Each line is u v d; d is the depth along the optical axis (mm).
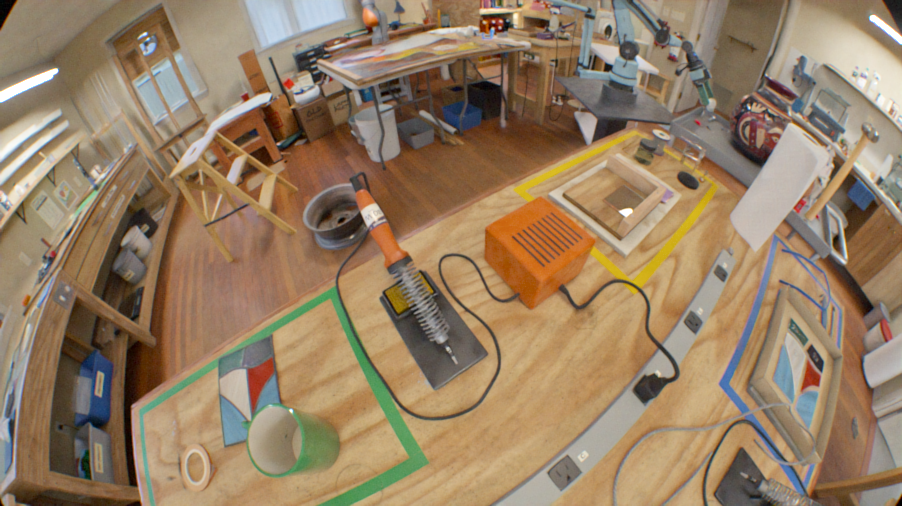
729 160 532
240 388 349
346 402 341
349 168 2068
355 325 411
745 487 177
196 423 311
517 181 580
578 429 295
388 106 1916
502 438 302
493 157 1969
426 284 415
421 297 322
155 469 247
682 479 224
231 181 1320
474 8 2389
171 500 221
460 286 437
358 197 330
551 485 244
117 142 1654
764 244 418
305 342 398
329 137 2480
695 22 1551
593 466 249
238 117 1813
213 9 1559
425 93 2916
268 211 1513
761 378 239
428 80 1661
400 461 293
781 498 114
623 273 421
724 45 2094
